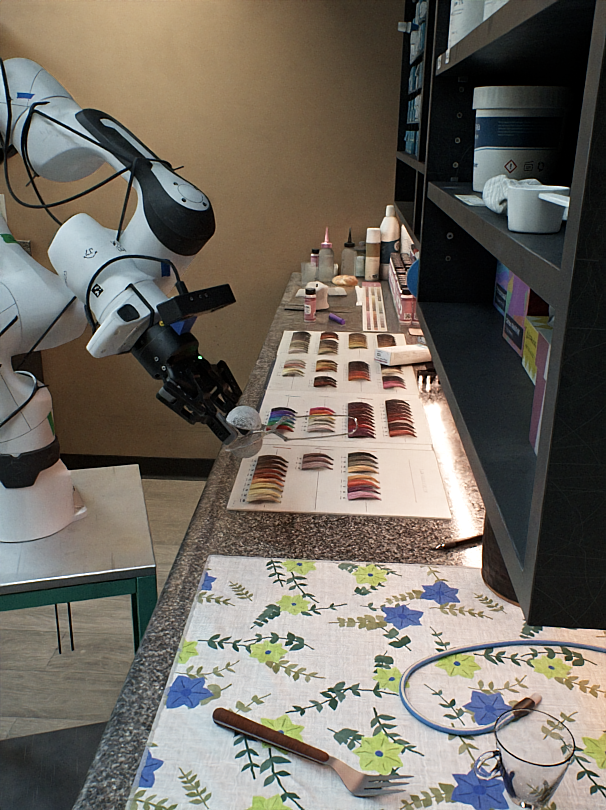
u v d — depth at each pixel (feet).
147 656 2.761
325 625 2.948
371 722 2.474
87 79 9.547
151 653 2.776
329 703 2.552
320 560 3.389
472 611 3.049
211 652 2.786
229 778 2.257
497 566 3.103
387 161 9.649
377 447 4.578
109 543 3.971
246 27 9.254
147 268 3.412
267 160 9.728
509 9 1.864
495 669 2.726
